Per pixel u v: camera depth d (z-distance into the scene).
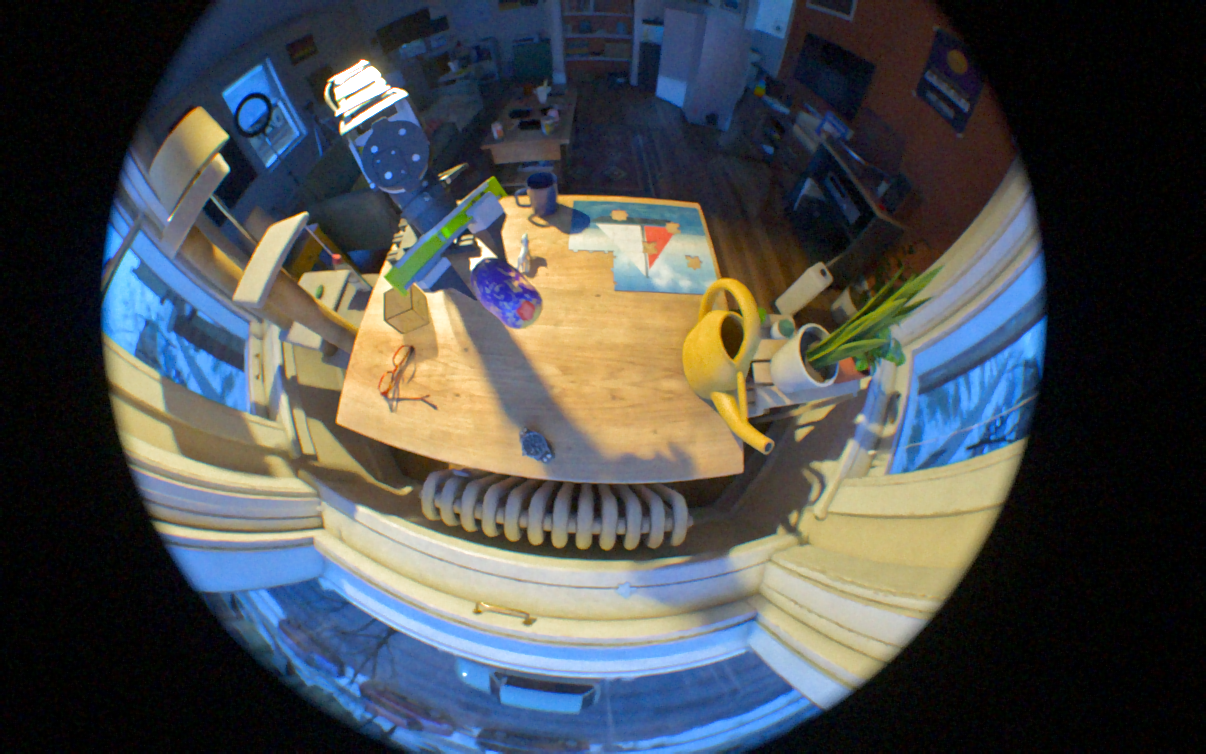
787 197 1.687
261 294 0.327
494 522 0.539
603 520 0.538
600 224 0.679
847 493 0.336
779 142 1.669
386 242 1.436
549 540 0.645
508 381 0.507
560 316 0.567
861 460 0.398
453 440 0.453
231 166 1.072
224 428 0.242
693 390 0.480
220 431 0.221
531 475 0.424
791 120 1.530
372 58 2.538
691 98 2.171
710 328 0.416
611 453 0.437
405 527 0.430
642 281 0.595
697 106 2.182
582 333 0.547
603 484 0.795
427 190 0.238
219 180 0.203
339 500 0.429
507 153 1.540
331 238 1.370
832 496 0.377
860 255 1.061
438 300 0.599
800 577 0.219
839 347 0.357
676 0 1.769
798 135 1.351
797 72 1.315
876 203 0.795
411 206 0.242
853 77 0.731
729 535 0.570
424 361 0.530
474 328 0.562
